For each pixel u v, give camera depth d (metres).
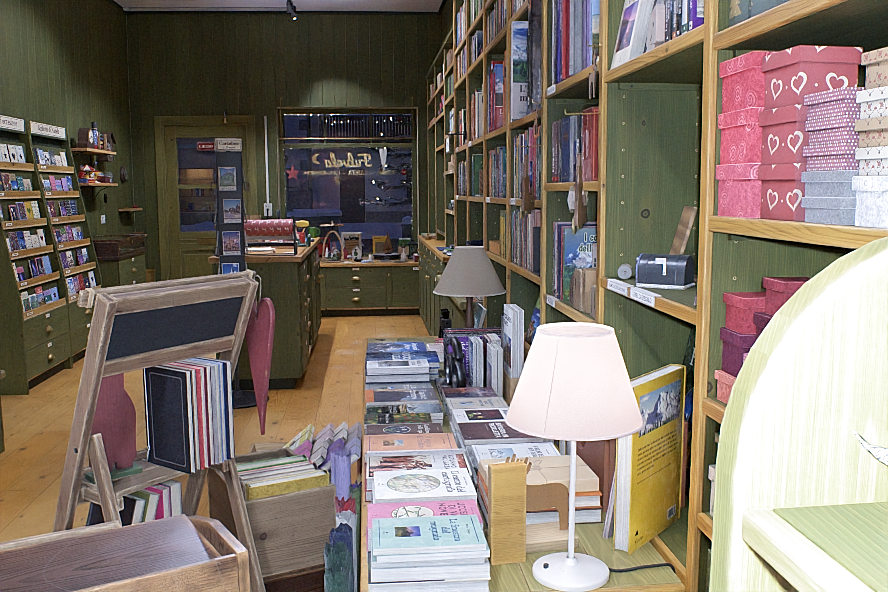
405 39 9.295
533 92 2.675
